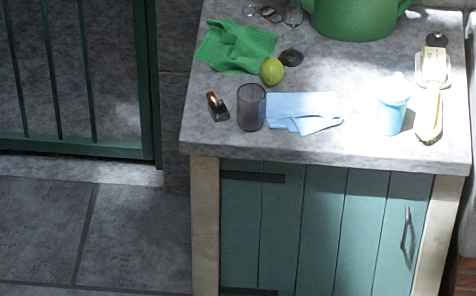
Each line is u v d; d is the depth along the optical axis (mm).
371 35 2889
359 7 2822
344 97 2765
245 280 3085
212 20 2908
